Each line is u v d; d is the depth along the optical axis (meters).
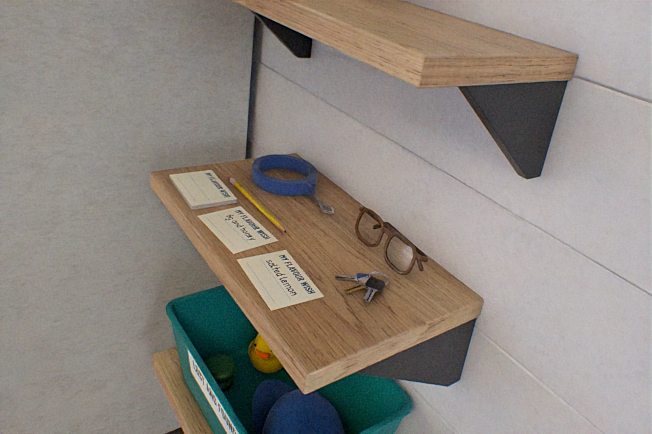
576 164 0.552
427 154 0.721
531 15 0.572
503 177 0.627
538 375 0.622
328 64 0.876
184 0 0.910
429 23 0.563
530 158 0.561
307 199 0.837
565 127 0.557
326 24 0.501
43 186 0.886
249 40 1.010
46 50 0.815
